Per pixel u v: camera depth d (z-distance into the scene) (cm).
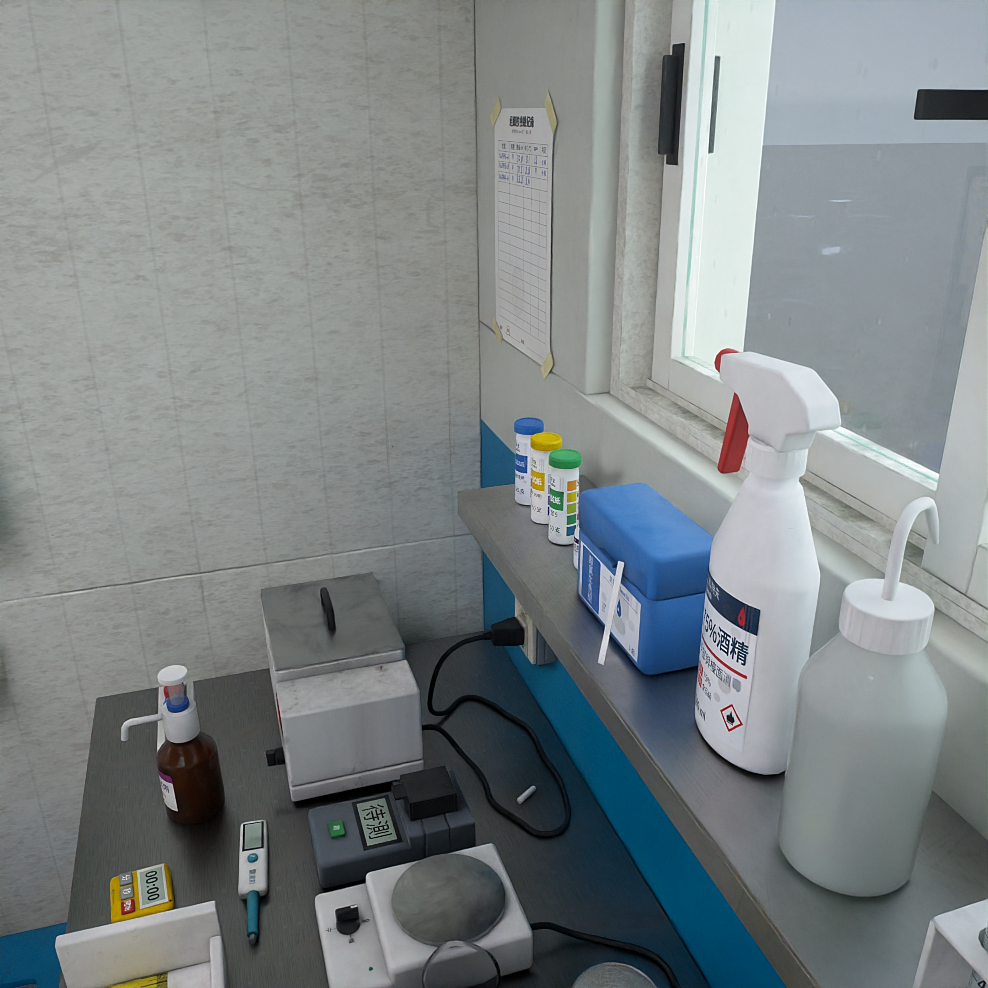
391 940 87.7
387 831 103.2
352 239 126.6
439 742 124.1
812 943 45.3
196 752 107.8
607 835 107.8
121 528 131.8
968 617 55.4
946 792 54.8
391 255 129.0
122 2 108.0
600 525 71.0
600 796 112.9
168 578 137.0
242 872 100.8
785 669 53.4
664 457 85.0
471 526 95.9
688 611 65.6
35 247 115.0
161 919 87.2
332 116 119.9
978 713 51.6
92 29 108.1
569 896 99.4
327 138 120.7
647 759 59.6
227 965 91.6
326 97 118.8
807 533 52.2
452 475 144.7
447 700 132.9
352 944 88.9
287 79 116.6
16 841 145.5
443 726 127.3
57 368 121.1
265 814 111.6
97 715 130.2
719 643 56.1
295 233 124.0
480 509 95.3
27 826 145.0
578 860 104.2
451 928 88.2
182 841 107.4
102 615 135.8
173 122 114.5
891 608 43.9
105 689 140.4
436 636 155.1
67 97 109.9
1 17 104.8
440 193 127.9
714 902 86.5
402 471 141.9
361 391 135.1
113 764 120.3
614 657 69.5
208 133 116.2
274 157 119.6
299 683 113.5
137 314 121.7
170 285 121.6
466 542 150.0
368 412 136.6
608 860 104.1
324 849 100.9
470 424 142.4
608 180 93.1
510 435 129.4
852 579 61.8
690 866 90.6
